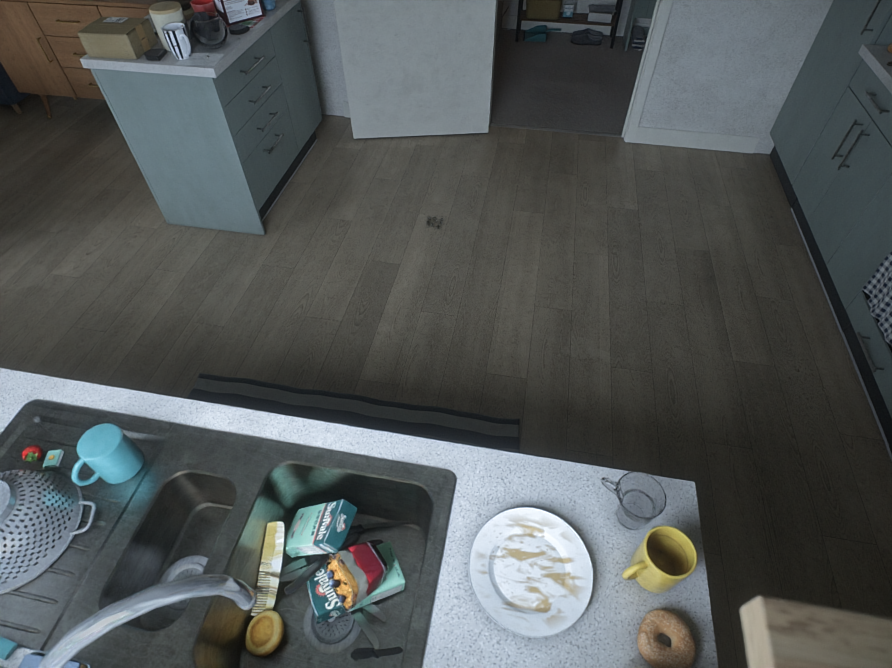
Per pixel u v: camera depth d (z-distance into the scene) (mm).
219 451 1051
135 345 2416
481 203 3121
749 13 2911
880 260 2145
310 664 966
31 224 3015
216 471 1023
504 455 1045
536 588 877
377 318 2520
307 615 1018
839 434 2094
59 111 3915
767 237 2905
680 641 809
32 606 871
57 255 2835
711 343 2407
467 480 1011
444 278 2700
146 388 2258
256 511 990
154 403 1130
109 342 2429
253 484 1005
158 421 1095
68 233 2958
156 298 2615
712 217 3025
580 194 3177
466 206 3103
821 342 2409
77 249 2866
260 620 984
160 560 1013
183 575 1010
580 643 830
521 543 925
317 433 1080
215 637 890
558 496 989
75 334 2462
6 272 2748
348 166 3393
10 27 3315
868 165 2304
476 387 2254
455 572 901
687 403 2195
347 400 2201
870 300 2067
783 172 3229
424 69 3292
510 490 997
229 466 1030
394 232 2947
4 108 3955
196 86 2325
